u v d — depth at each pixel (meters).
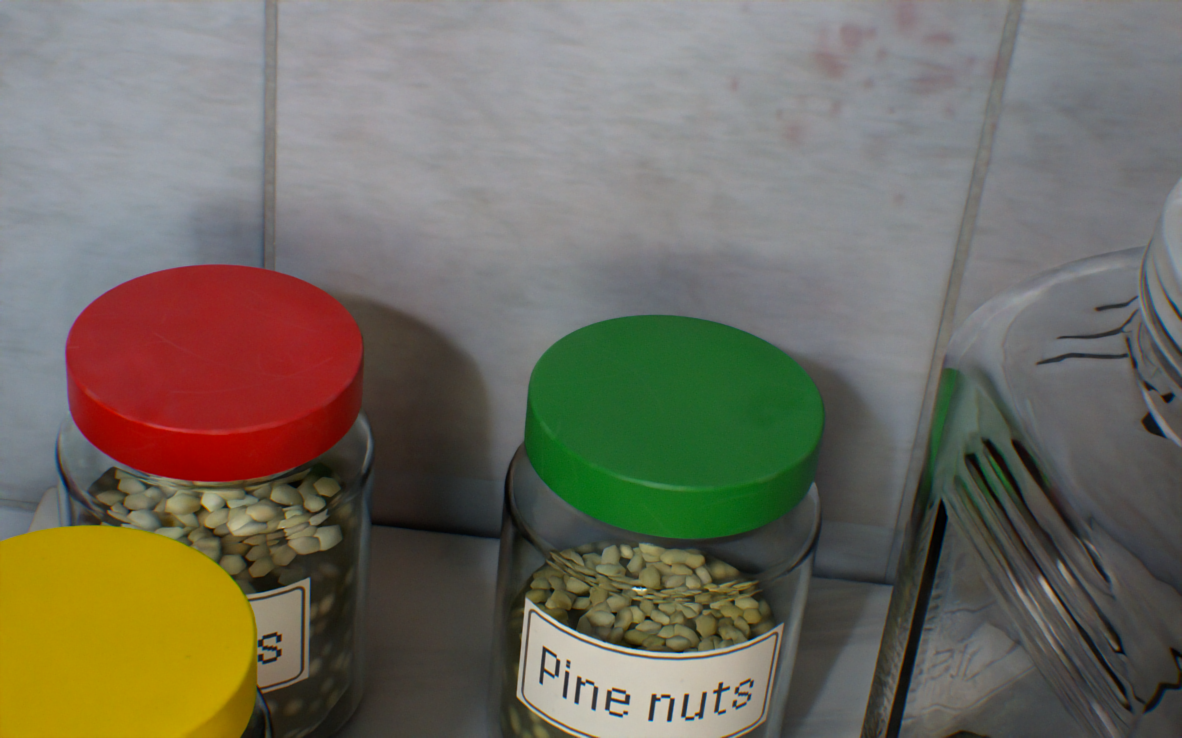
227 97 0.623
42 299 0.669
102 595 0.484
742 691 0.576
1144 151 0.609
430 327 0.662
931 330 0.649
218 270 0.595
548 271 0.647
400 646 0.656
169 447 0.539
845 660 0.667
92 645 0.471
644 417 0.556
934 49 0.596
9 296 0.669
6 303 0.671
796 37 0.598
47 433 0.698
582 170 0.627
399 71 0.614
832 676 0.661
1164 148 0.607
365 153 0.630
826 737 0.639
